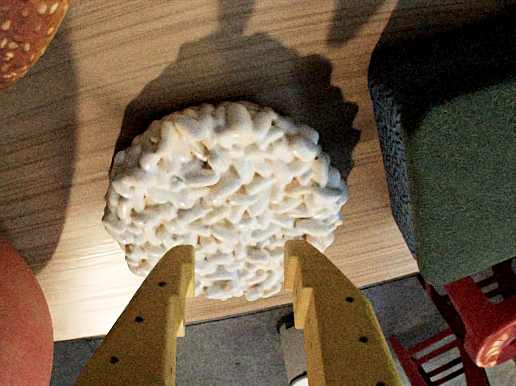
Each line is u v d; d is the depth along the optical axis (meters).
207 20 0.099
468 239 0.111
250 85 0.111
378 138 0.126
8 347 0.093
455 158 0.093
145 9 0.095
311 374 0.079
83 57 0.100
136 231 0.118
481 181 0.098
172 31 0.100
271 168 0.113
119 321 0.074
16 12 0.068
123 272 0.147
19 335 0.098
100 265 0.144
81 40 0.097
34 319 0.108
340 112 0.119
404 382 2.155
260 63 0.108
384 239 0.153
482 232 0.110
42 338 0.109
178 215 0.118
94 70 0.103
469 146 0.091
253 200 0.116
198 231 0.121
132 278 0.150
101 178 0.123
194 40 0.102
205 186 0.113
